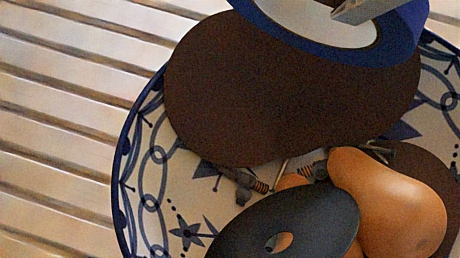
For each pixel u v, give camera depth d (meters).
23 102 0.857
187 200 0.753
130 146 0.723
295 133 0.768
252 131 0.763
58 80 0.867
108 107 0.852
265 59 0.751
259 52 0.751
